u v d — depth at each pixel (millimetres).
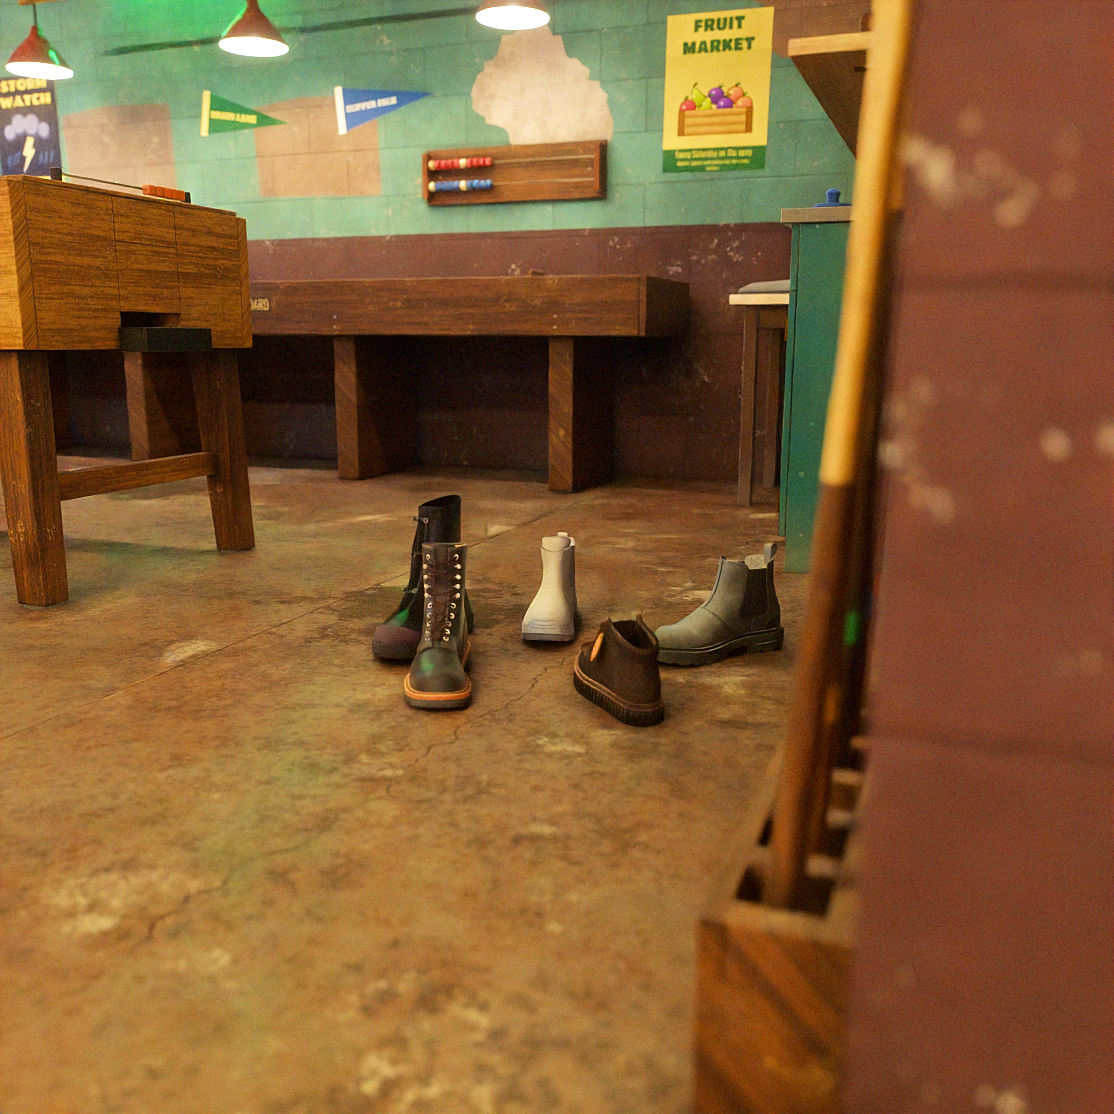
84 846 1240
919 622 480
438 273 4761
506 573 2691
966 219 443
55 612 2290
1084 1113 495
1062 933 483
